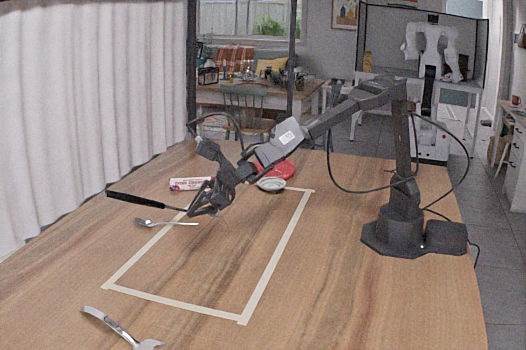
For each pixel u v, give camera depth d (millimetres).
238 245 1100
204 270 986
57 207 1180
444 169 1687
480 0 6509
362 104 928
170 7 1654
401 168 1059
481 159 4452
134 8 1417
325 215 1276
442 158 3992
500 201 3377
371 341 768
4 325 710
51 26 1026
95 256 1010
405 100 968
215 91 3622
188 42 1821
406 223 1062
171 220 1213
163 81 1686
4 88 905
